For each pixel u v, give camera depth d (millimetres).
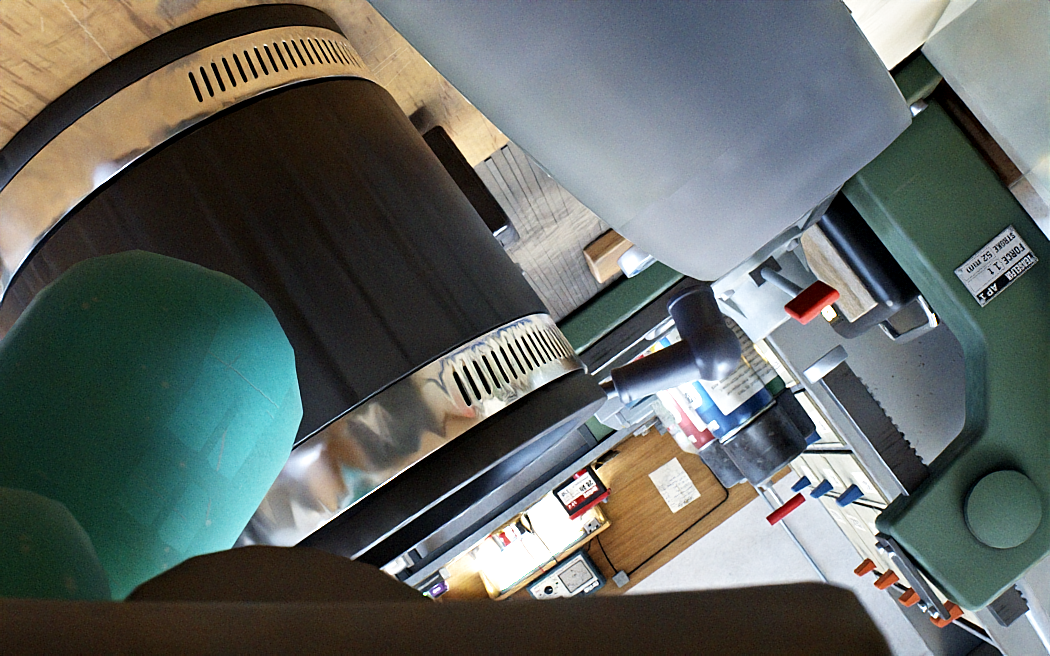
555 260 750
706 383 1131
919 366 1417
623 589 5660
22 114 251
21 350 80
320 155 254
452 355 239
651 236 104
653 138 96
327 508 224
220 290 83
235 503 80
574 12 89
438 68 90
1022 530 896
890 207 989
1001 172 1170
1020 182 1228
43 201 251
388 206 254
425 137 385
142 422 76
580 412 256
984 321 953
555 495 5413
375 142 265
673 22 90
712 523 5667
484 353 243
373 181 257
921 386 1411
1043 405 928
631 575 5670
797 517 5623
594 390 260
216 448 78
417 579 5314
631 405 2588
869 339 1436
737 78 95
